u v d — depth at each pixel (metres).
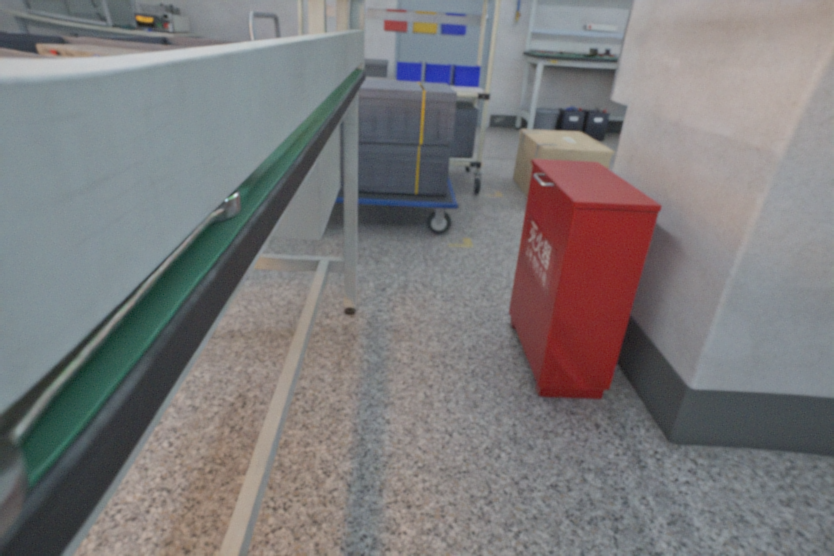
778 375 1.235
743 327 1.176
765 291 1.137
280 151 0.516
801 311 1.160
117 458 0.180
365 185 2.494
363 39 1.439
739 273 1.116
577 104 5.443
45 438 0.160
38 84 0.147
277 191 0.411
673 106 1.381
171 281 0.255
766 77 1.057
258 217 0.355
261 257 1.700
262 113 0.385
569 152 2.945
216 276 0.274
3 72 0.144
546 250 1.399
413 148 2.415
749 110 1.093
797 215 1.062
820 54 0.952
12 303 0.140
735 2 1.172
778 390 1.255
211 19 5.024
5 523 0.133
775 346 1.200
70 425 0.165
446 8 5.026
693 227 1.264
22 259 0.142
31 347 0.147
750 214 1.071
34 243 0.146
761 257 1.101
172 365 0.222
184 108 0.243
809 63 0.968
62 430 0.163
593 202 1.194
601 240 1.239
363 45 1.446
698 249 1.240
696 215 1.254
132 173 0.197
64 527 0.156
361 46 1.398
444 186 2.498
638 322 1.515
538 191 1.503
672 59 1.399
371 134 2.378
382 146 2.409
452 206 2.438
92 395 0.177
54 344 0.156
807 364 1.222
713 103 1.212
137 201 0.202
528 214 1.599
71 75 0.161
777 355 1.211
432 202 2.441
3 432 0.151
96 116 0.173
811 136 0.995
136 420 0.192
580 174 1.427
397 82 2.567
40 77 0.149
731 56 1.163
